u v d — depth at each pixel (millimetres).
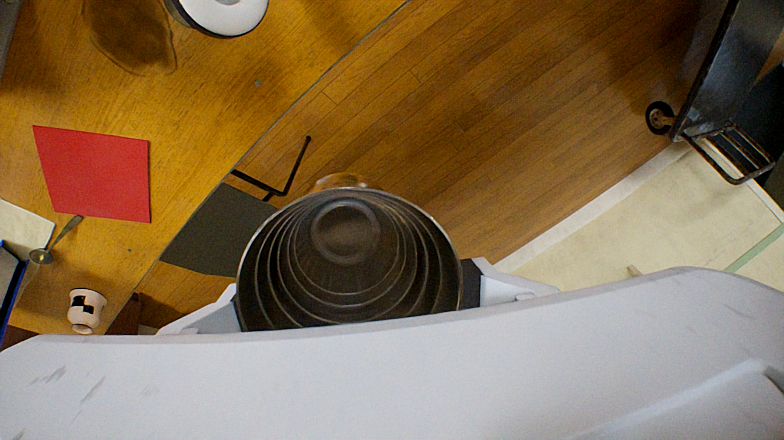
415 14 1007
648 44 1271
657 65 1384
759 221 1446
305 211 118
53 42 245
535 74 1299
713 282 60
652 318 55
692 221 1747
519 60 1230
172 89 338
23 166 326
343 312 128
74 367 54
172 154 402
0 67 227
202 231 907
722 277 60
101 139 347
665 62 1377
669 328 51
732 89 1230
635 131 1759
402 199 84
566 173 1900
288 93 389
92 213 422
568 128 1602
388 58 1111
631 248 1966
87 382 50
